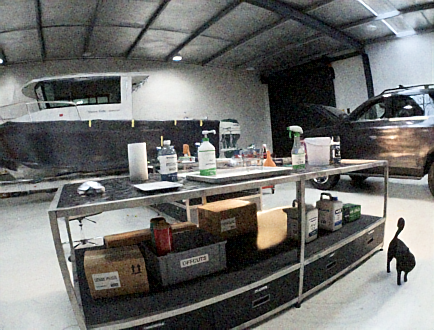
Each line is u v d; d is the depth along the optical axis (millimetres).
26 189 5584
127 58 9510
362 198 4344
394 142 3898
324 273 1591
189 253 1338
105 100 9480
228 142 8337
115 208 913
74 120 5487
